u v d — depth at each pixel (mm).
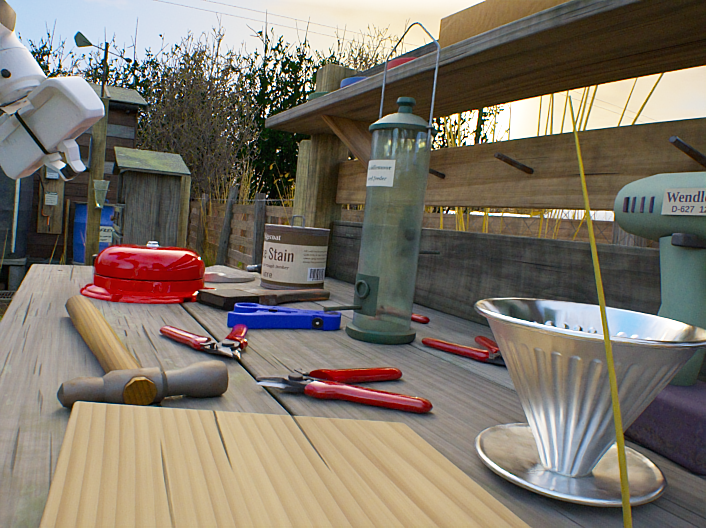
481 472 292
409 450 274
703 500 274
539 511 254
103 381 333
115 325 560
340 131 959
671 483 292
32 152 731
